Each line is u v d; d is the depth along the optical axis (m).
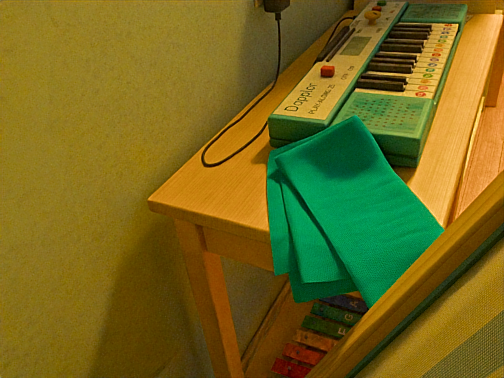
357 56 0.709
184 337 0.732
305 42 0.933
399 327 0.315
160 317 0.661
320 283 0.433
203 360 0.806
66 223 0.473
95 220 0.509
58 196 0.458
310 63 0.834
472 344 0.215
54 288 0.476
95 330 0.544
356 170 0.524
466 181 1.492
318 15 0.967
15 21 0.383
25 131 0.411
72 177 0.469
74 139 0.462
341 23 0.997
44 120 0.426
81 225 0.492
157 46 0.544
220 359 0.722
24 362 0.460
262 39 0.770
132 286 0.590
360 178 0.516
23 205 0.424
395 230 0.438
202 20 0.612
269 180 0.546
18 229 0.424
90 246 0.510
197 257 0.592
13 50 0.387
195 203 0.531
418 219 0.441
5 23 0.376
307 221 0.472
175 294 0.684
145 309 0.624
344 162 0.530
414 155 0.522
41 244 0.451
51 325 0.482
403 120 0.543
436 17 0.826
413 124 0.533
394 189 0.486
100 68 0.473
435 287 0.305
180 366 0.739
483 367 0.197
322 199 0.495
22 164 0.415
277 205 0.505
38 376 0.480
